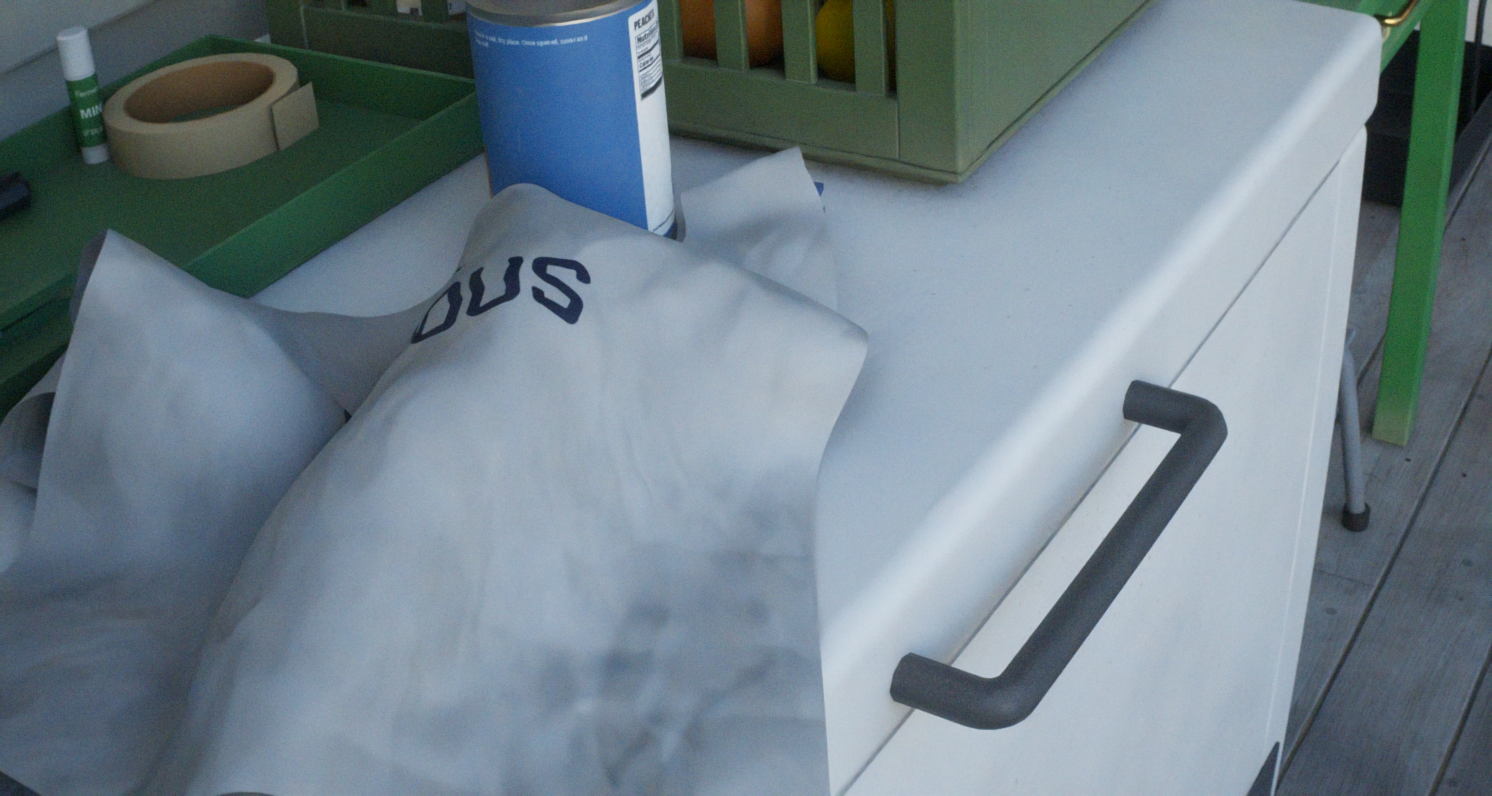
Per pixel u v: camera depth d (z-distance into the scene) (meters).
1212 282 0.735
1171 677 0.862
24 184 0.797
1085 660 0.729
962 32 0.706
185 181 0.813
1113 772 0.816
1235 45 0.887
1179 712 0.897
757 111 0.777
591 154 0.683
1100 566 0.577
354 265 0.735
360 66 0.858
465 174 0.804
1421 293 1.929
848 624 0.522
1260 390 0.872
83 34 0.812
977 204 0.746
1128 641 0.777
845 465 0.589
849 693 0.520
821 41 0.801
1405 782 1.569
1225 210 0.738
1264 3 0.938
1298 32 0.900
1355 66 0.881
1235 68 0.860
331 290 0.717
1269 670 1.077
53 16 0.988
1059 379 0.628
